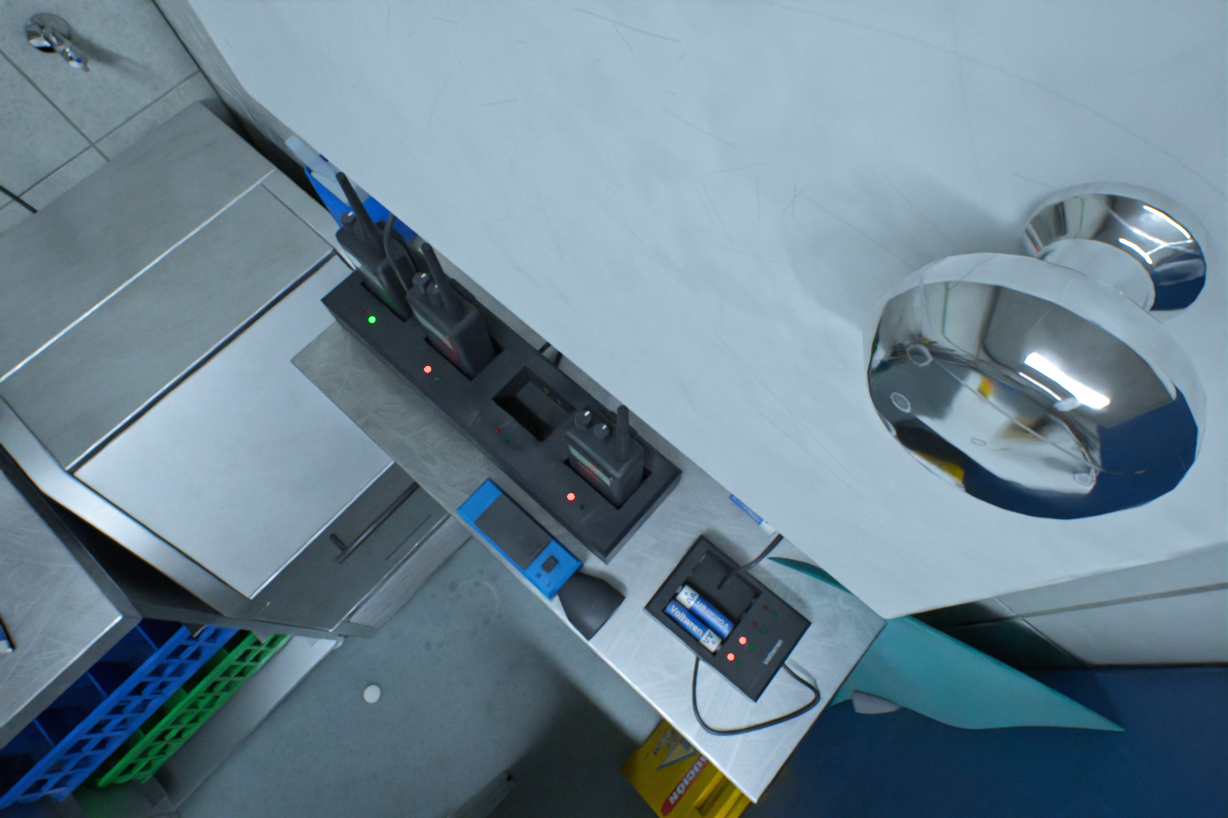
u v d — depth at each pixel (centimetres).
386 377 65.9
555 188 17.4
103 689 113.2
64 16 93.9
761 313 14.9
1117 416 6.2
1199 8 6.1
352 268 100.1
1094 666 50.8
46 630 81.8
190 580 96.2
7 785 111.7
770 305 14.5
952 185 9.2
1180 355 6.2
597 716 160.9
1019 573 15.4
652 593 58.8
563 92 14.0
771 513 24.2
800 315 14.0
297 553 102.8
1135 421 6.2
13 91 94.8
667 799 118.3
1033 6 7.0
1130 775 39.4
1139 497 6.8
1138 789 38.1
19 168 101.3
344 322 63.3
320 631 142.2
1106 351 6.1
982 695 54.0
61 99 99.9
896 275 11.2
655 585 59.1
